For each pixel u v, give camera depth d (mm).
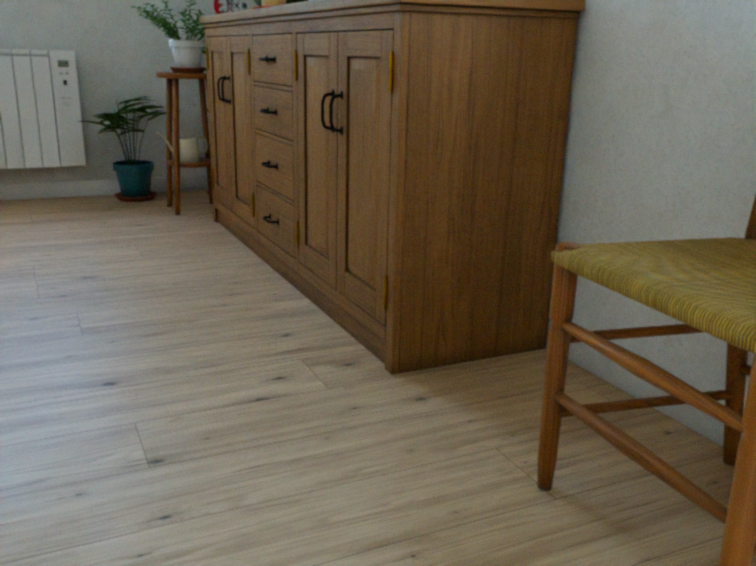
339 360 1908
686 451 1504
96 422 1568
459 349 1894
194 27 3331
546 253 1925
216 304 2309
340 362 1896
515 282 1909
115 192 3998
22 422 1563
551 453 1327
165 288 2452
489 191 1799
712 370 1542
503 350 1955
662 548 1205
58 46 3708
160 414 1607
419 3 1580
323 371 1840
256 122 2643
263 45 2474
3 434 1514
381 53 1692
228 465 1415
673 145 1571
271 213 2596
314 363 1886
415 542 1204
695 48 1497
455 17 1636
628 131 1683
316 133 2123
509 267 1888
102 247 2938
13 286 2440
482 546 1198
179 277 2574
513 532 1235
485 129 1746
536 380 1816
